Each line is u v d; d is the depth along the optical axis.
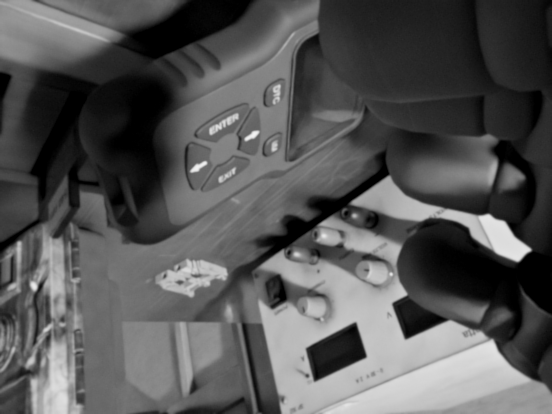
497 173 0.068
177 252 0.403
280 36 0.175
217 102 0.172
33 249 0.314
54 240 0.314
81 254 0.320
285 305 0.406
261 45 0.174
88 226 0.344
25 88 0.197
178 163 0.177
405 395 0.396
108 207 0.182
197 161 0.181
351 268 0.366
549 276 0.075
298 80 0.194
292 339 0.394
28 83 0.195
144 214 0.181
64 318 0.295
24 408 0.272
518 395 0.634
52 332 0.286
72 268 0.309
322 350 0.374
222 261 0.434
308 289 0.392
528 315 0.074
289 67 0.187
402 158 0.074
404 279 0.084
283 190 0.361
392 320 0.335
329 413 0.383
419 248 0.082
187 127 0.169
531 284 0.074
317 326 0.379
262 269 0.433
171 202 0.187
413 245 0.083
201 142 0.178
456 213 0.317
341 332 0.363
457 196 0.072
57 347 0.284
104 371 0.295
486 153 0.069
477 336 0.295
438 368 0.332
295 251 0.374
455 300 0.079
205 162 0.185
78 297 0.304
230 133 0.186
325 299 0.373
